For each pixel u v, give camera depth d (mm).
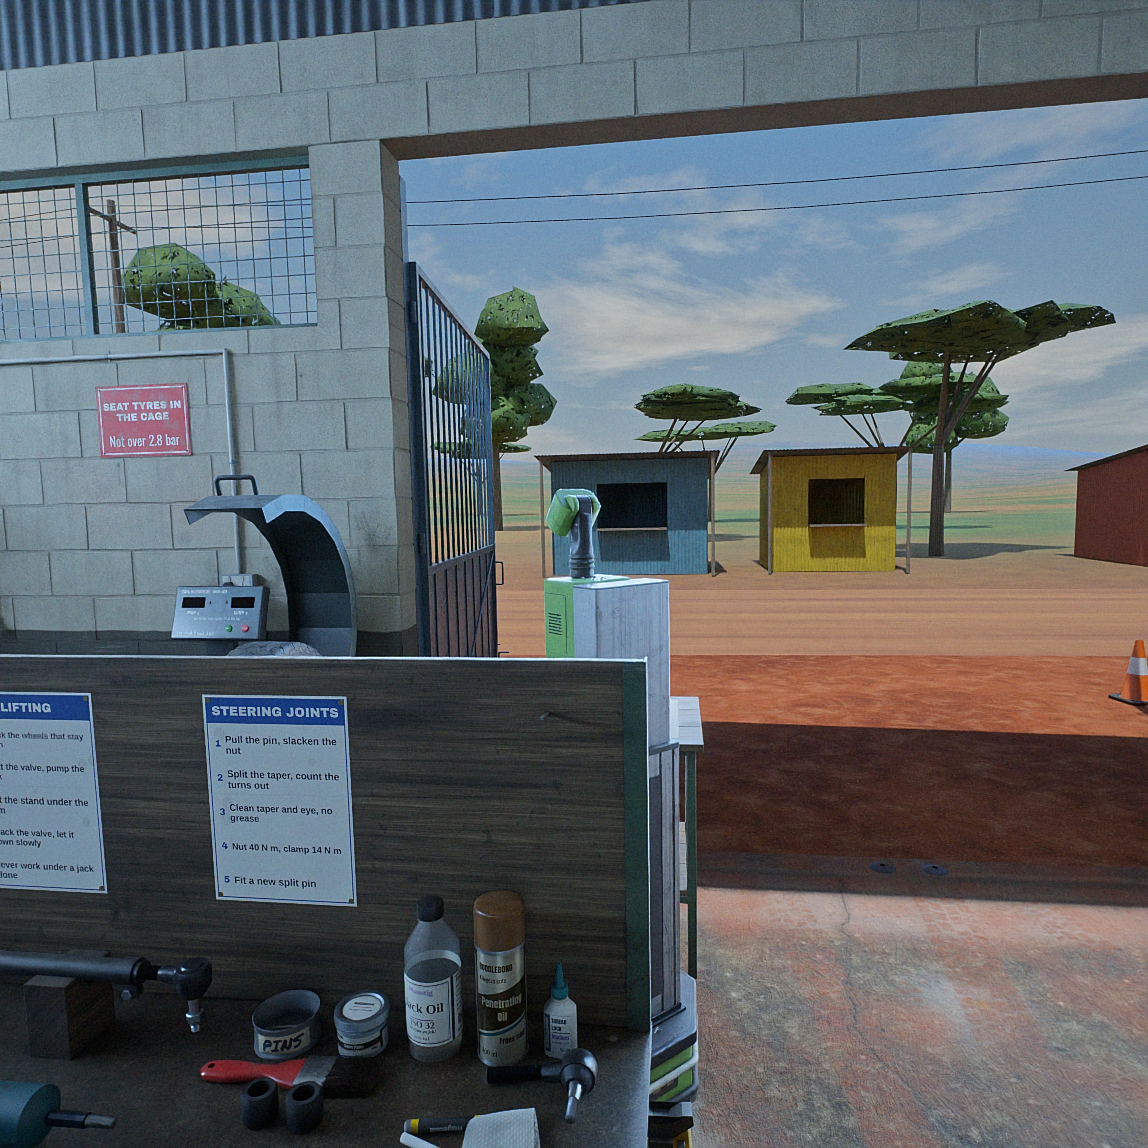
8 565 3404
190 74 3073
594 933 1019
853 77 2754
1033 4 2655
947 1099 1992
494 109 2930
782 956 2630
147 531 3298
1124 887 3045
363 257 3055
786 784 4237
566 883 1017
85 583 3362
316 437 3155
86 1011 1012
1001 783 4188
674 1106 1483
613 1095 910
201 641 3320
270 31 3110
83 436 3294
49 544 3366
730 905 2969
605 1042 999
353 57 2981
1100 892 3010
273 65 3025
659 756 1889
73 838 1109
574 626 1822
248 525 3234
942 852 3389
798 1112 1959
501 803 1018
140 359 3227
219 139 3085
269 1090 881
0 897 1137
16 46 3257
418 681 1016
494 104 2928
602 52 2858
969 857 3337
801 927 2806
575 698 990
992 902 2952
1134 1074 2064
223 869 1082
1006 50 2681
